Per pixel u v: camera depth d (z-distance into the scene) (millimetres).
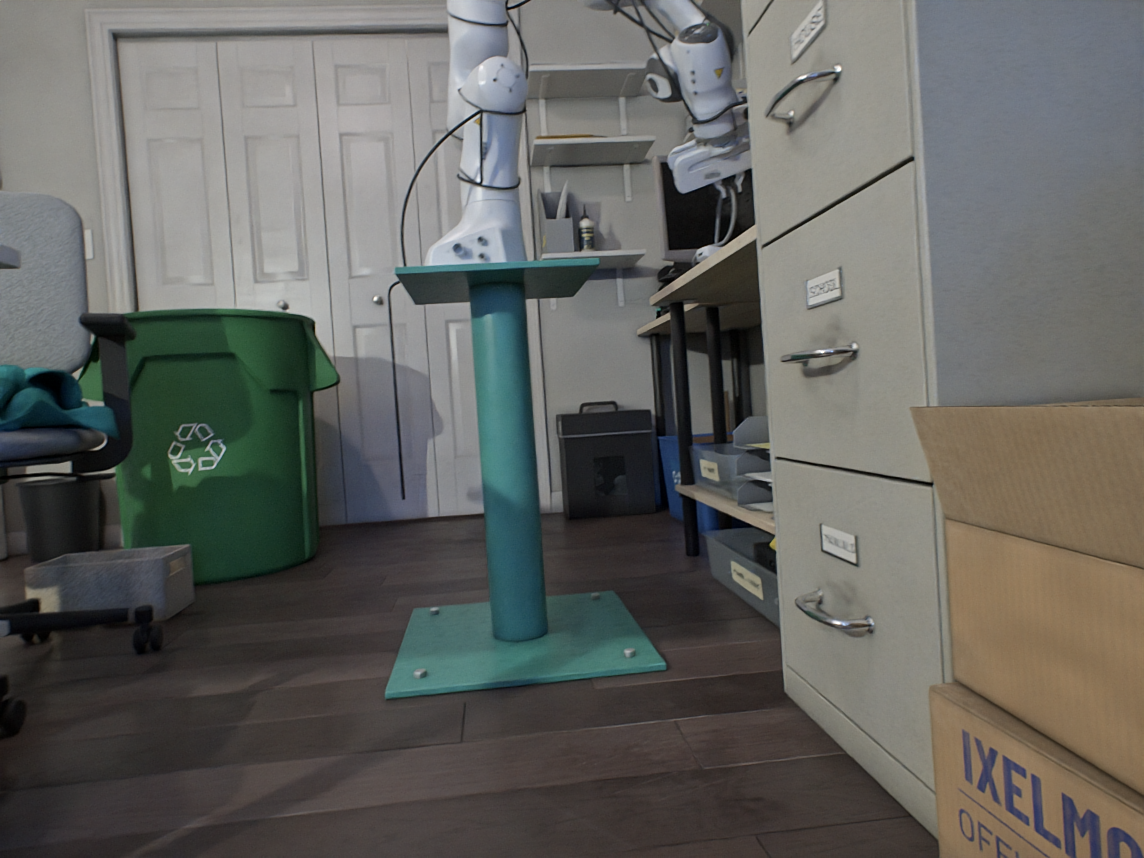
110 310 2634
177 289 2700
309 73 2733
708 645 1204
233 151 2712
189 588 1707
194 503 1893
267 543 1986
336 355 2756
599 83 2679
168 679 1207
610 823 714
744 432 1479
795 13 822
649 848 670
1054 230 620
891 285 667
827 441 817
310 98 2735
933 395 615
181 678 1208
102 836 752
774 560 1478
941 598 623
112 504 2661
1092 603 445
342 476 2763
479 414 1274
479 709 1007
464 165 1255
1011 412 473
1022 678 513
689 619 1351
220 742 954
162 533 1899
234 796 814
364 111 2753
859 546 760
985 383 616
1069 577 462
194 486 1892
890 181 656
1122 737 430
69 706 1117
